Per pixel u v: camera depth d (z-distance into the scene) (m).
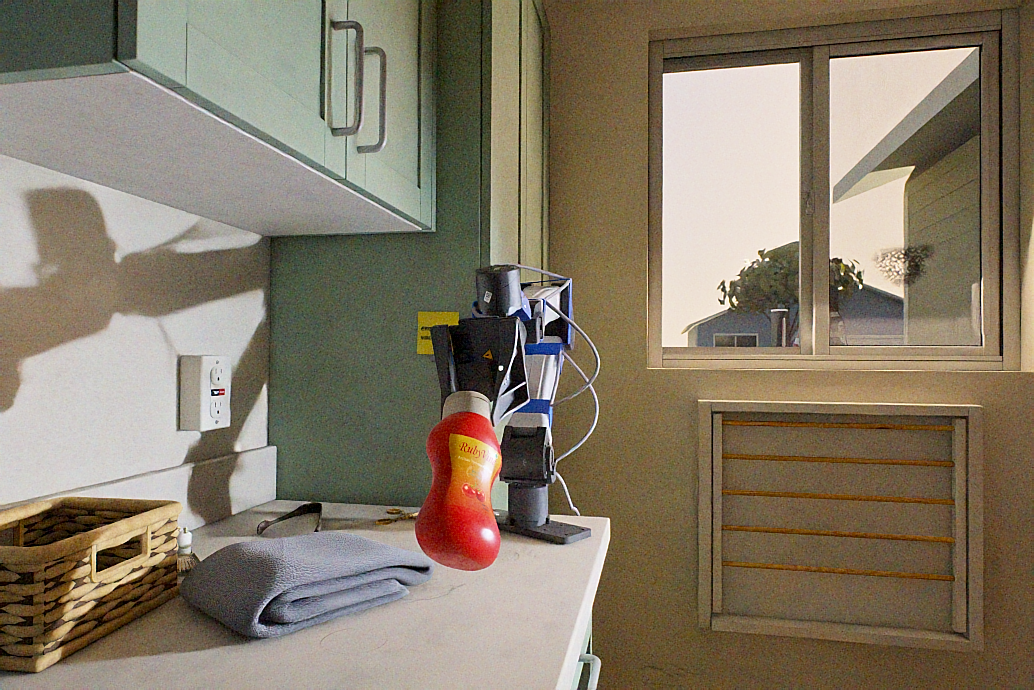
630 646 1.784
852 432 1.670
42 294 0.803
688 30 1.795
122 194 0.923
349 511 1.163
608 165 1.813
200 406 1.025
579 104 1.832
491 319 0.778
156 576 0.709
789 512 1.698
